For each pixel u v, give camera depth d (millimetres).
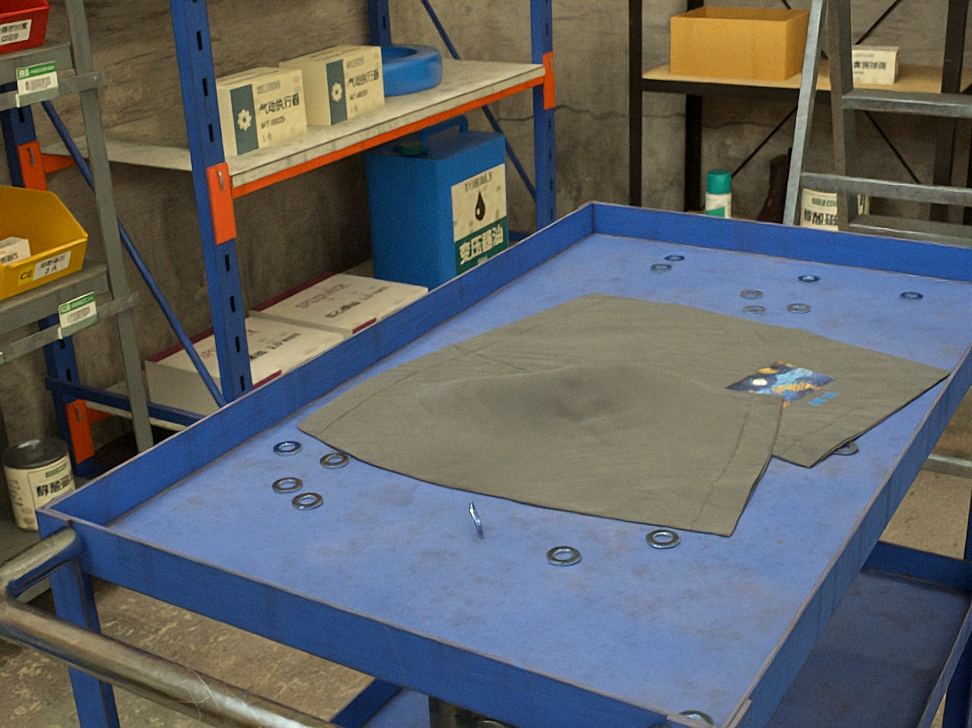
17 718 1894
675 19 3155
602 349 1060
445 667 640
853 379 983
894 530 2283
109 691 858
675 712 629
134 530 820
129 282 2734
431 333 1119
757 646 676
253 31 2931
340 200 3320
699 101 3546
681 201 3712
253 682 1954
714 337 1075
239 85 2247
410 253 2940
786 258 1262
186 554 722
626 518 804
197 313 2932
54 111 2224
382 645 659
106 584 2231
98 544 761
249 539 804
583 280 1230
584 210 1342
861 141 3373
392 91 2705
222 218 2146
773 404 942
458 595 735
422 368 1041
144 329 2796
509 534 796
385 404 979
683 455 878
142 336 2794
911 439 814
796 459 865
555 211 3177
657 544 772
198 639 2066
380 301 2757
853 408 935
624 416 914
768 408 937
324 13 3136
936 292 1158
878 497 753
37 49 1896
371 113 2561
